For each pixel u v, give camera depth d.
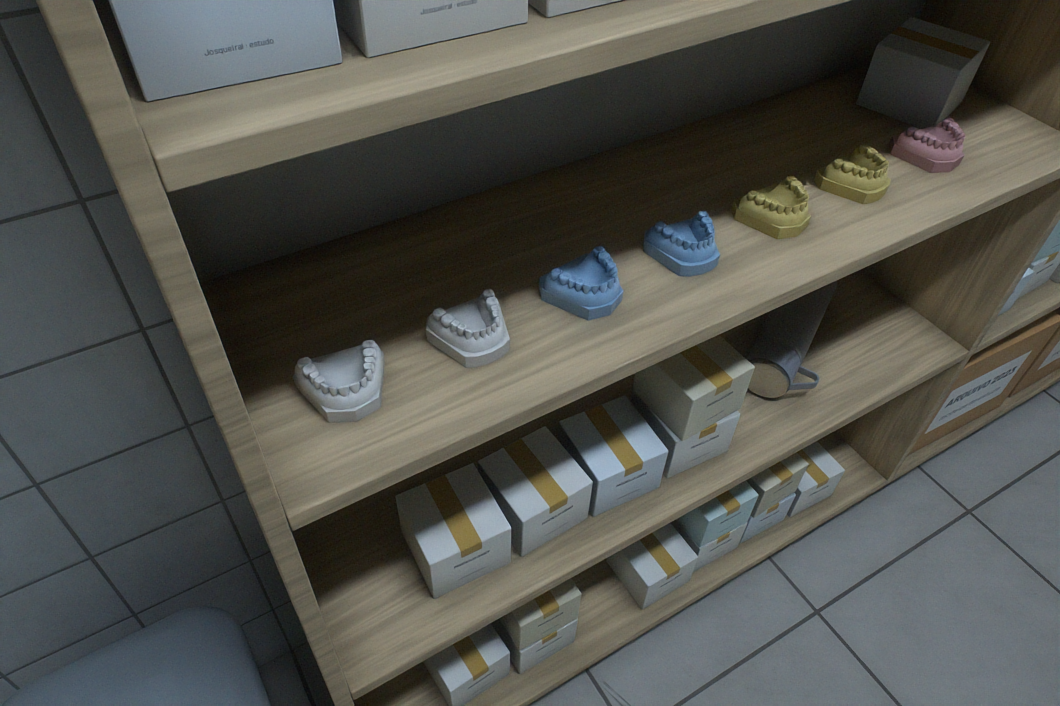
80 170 0.636
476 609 0.882
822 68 1.020
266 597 1.168
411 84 0.401
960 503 1.539
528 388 0.659
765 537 1.339
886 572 1.434
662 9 0.469
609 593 1.262
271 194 0.716
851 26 0.996
